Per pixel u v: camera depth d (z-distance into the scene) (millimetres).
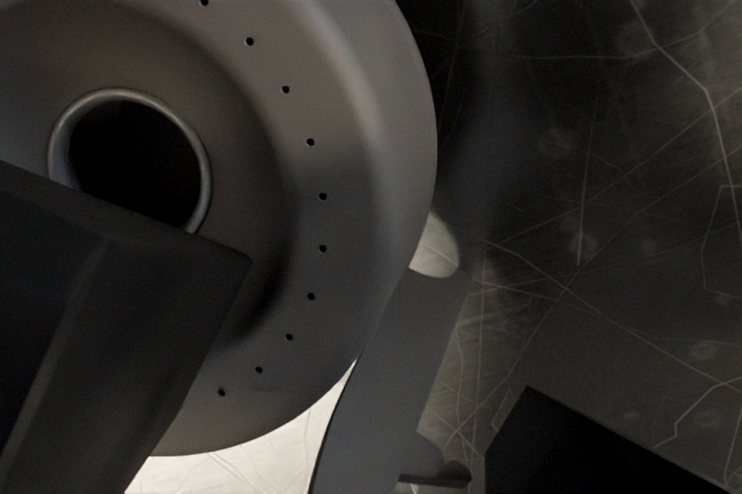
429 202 128
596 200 148
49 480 54
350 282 110
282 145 106
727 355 152
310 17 101
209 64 108
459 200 152
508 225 152
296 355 115
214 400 119
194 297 72
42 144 122
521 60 143
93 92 118
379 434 113
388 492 106
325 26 101
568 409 106
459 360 162
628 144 144
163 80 116
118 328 51
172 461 182
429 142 124
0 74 116
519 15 141
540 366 160
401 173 109
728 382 154
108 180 132
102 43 114
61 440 51
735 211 144
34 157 123
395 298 138
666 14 137
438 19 143
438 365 131
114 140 135
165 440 123
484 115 147
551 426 108
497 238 153
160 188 138
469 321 159
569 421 105
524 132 147
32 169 124
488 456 121
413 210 116
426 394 124
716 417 156
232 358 117
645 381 157
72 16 110
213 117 115
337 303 111
